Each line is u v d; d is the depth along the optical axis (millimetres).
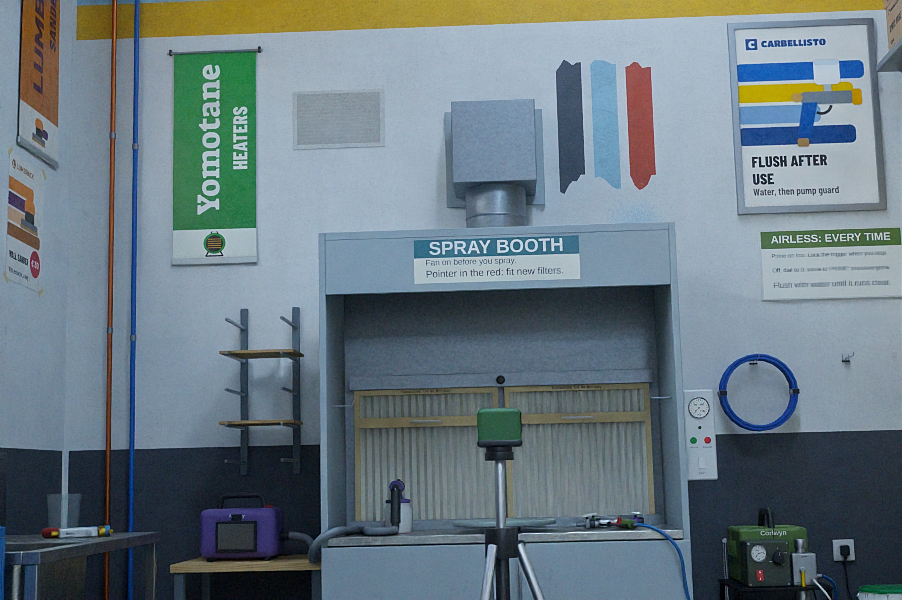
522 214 5139
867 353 5201
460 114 5104
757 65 5371
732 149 5342
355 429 4947
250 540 4794
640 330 5003
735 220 5300
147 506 5239
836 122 5323
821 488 5133
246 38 5501
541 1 5467
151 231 5400
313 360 5294
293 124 5435
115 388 5313
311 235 5368
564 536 4395
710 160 5340
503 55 5442
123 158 5450
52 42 5269
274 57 5484
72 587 3786
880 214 5278
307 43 5486
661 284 4513
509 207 5098
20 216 4879
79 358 5338
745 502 5139
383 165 5397
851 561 5089
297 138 5421
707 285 5267
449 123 5394
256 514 4825
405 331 5042
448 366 5016
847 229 5262
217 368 5307
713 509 5140
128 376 5318
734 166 5332
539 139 5367
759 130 5332
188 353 5321
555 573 4371
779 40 5382
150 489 5248
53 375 5189
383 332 5046
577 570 4370
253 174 5409
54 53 5289
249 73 5469
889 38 5189
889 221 5272
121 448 5277
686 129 5363
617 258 4532
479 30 5462
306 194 5394
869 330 5213
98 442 5285
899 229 5253
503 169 5065
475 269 4547
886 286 5223
